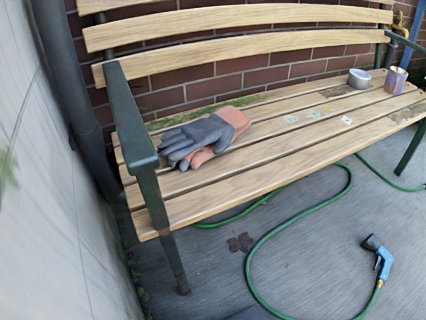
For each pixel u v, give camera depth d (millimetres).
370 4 939
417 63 1473
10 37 289
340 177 1117
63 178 437
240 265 820
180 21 586
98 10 488
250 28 793
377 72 1009
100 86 576
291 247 867
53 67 454
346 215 960
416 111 771
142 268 803
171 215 470
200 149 579
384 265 759
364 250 838
